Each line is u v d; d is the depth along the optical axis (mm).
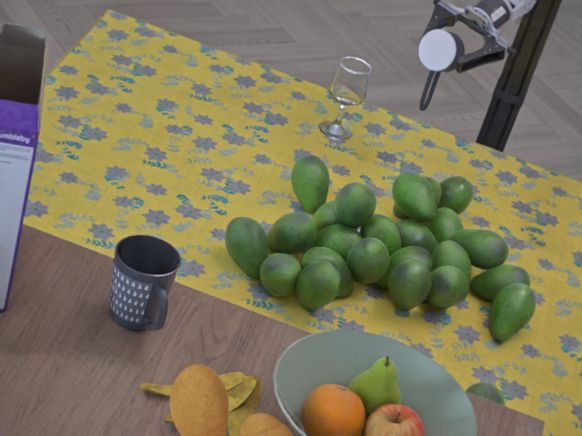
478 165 2725
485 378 2195
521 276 2317
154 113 2574
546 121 4641
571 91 4872
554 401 2192
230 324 1870
